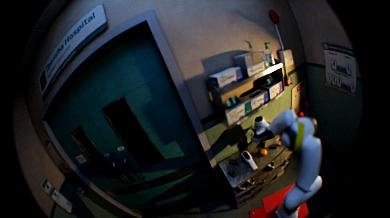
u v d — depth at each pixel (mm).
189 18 533
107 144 750
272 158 705
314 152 194
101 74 583
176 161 944
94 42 439
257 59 577
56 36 254
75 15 272
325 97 685
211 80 652
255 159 794
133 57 608
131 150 843
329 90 574
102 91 621
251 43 664
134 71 640
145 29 560
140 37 572
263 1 526
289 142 301
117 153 795
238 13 562
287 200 239
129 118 2846
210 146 867
